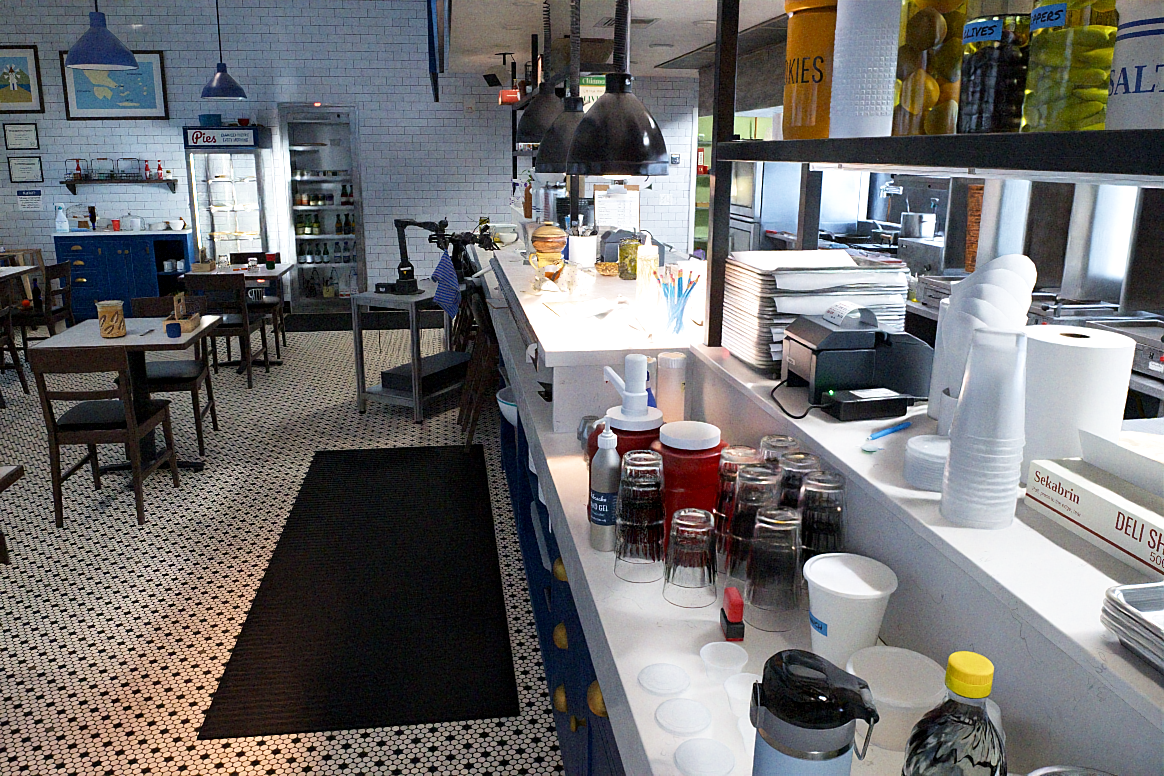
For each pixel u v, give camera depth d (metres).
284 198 8.425
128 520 3.767
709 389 1.975
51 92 7.872
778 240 7.077
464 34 5.688
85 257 7.850
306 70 8.169
